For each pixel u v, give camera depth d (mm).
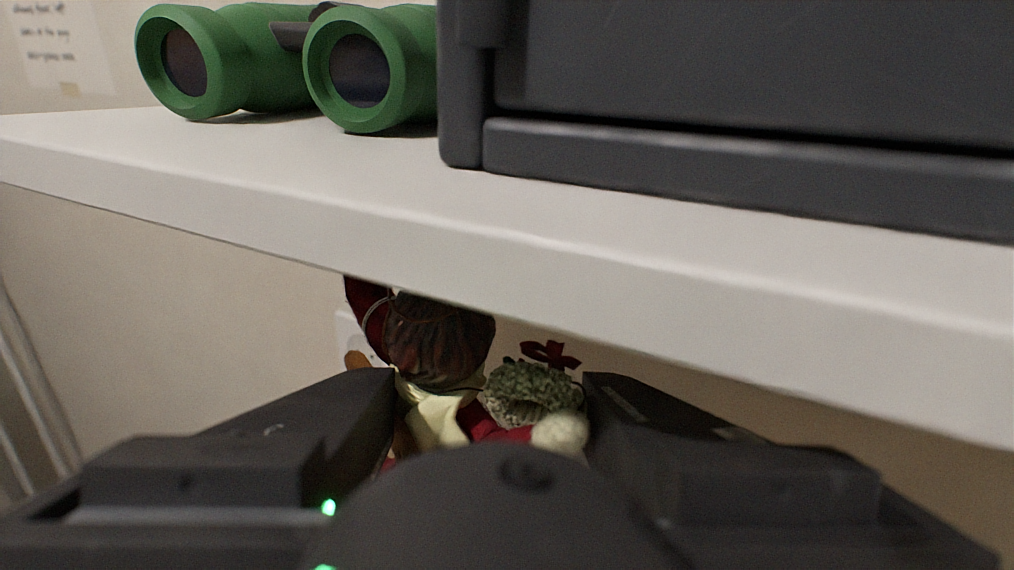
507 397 149
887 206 93
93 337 894
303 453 83
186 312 717
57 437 1175
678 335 79
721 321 75
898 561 72
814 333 70
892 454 349
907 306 65
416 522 50
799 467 84
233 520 76
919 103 87
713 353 77
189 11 184
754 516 82
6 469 1099
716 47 98
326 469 93
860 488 83
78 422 1089
